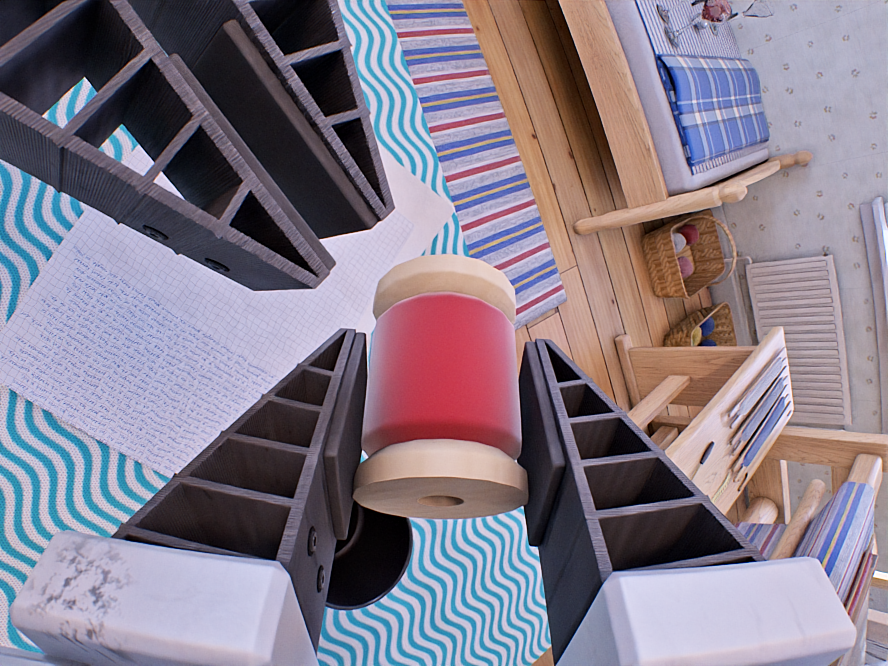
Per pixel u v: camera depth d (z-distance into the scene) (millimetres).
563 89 1707
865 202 1588
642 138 1366
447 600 454
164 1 54
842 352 1828
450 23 1411
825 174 1672
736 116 1528
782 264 1911
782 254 1946
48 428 275
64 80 51
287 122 58
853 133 1523
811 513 1354
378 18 420
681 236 2001
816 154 1668
